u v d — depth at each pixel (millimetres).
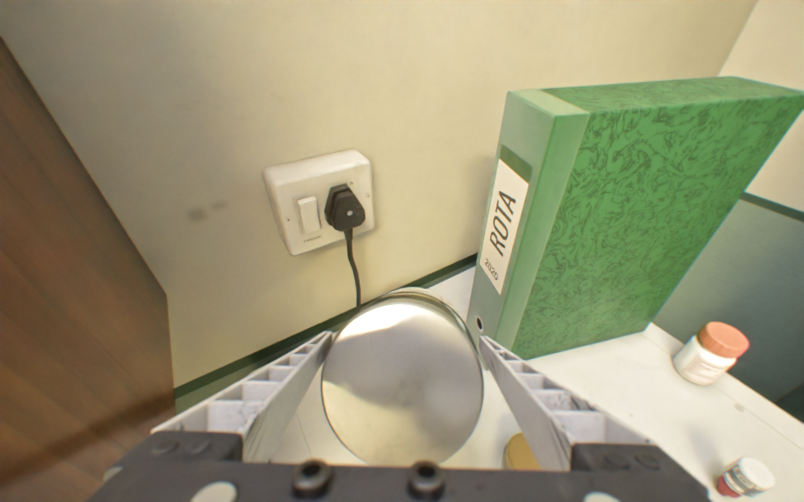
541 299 368
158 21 243
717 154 299
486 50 410
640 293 416
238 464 55
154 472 53
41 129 214
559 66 494
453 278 574
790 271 810
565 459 78
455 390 140
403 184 452
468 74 414
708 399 408
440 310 152
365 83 350
